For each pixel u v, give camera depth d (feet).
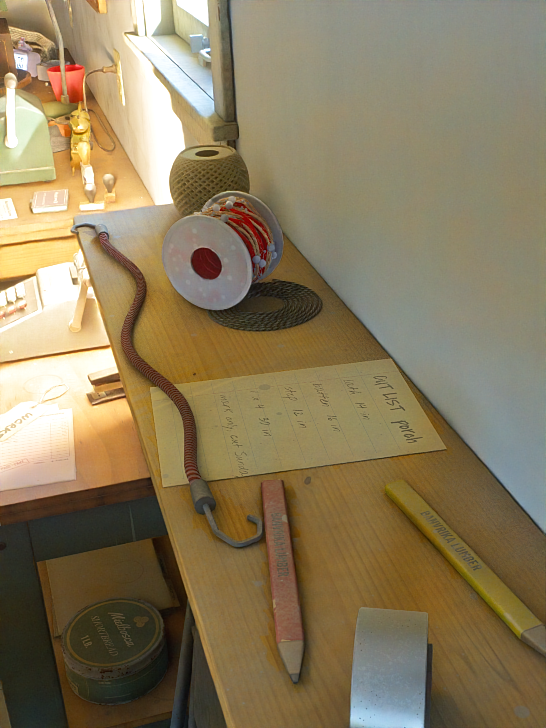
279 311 2.937
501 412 2.068
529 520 2.000
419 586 1.838
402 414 2.381
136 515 4.875
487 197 1.967
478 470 2.165
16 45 11.346
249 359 2.676
